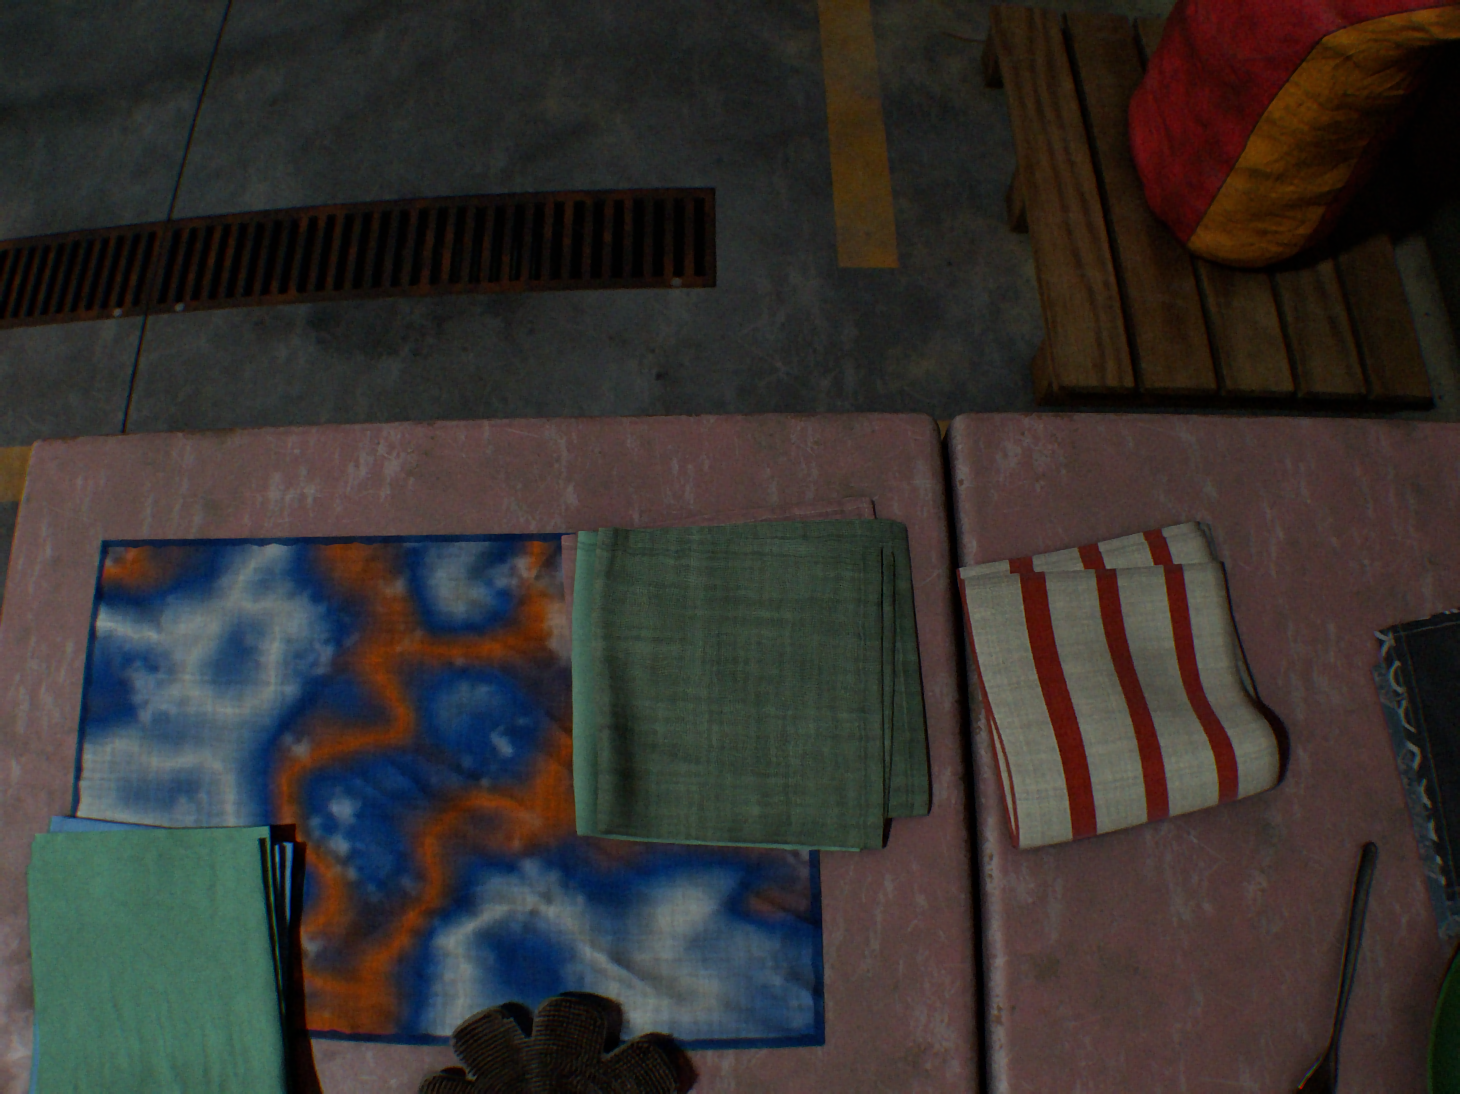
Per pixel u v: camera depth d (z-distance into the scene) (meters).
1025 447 0.621
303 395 1.413
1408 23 0.900
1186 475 0.618
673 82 1.583
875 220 1.512
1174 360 1.343
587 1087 0.501
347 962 0.525
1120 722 0.546
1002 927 0.540
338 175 1.525
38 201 1.516
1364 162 1.141
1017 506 0.610
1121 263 1.388
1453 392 1.459
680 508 0.605
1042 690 0.563
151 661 0.570
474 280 1.607
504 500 0.605
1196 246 1.347
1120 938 0.537
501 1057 0.501
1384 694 0.577
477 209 1.516
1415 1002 0.524
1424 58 0.957
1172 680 0.568
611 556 0.575
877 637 0.574
